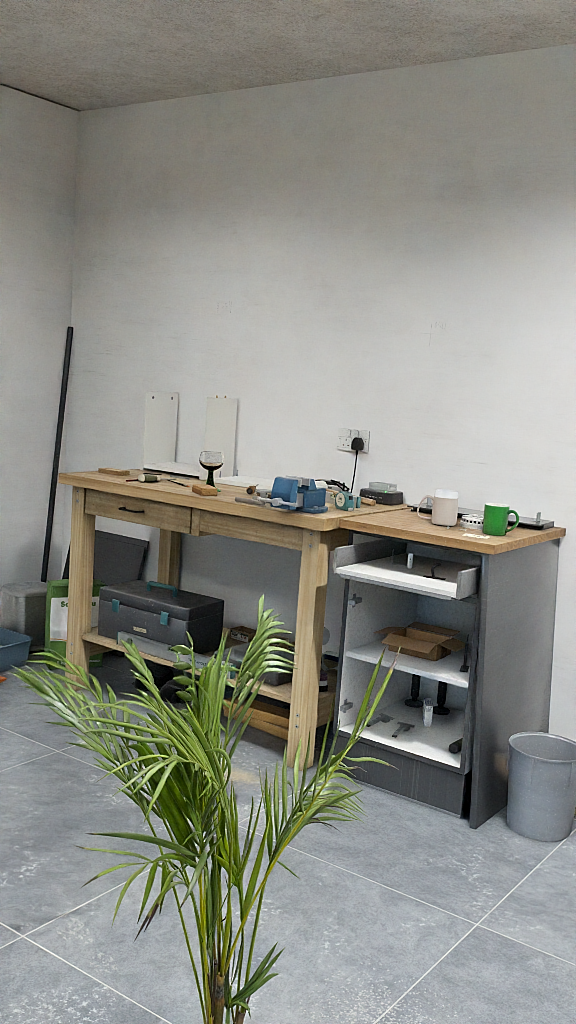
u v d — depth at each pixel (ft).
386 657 10.772
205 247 13.947
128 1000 6.914
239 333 13.711
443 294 11.848
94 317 15.360
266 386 13.508
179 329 14.352
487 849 9.577
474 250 11.571
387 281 12.281
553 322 11.083
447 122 11.644
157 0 10.332
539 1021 7.014
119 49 12.043
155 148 14.351
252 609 13.961
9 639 14.525
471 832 9.918
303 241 12.968
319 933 7.920
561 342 11.048
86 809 9.804
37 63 12.865
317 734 12.323
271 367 13.434
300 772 11.105
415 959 7.659
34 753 11.092
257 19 10.674
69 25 11.307
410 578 10.116
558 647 11.348
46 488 15.763
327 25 10.701
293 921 8.066
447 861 9.276
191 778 4.573
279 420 13.424
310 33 10.990
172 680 13.337
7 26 11.498
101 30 11.398
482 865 9.248
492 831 9.975
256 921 5.129
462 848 9.560
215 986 4.988
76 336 15.630
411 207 12.007
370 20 10.459
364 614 11.136
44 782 10.355
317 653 11.040
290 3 10.145
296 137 12.905
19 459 15.240
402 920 8.201
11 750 11.129
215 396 14.053
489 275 11.486
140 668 5.614
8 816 9.535
